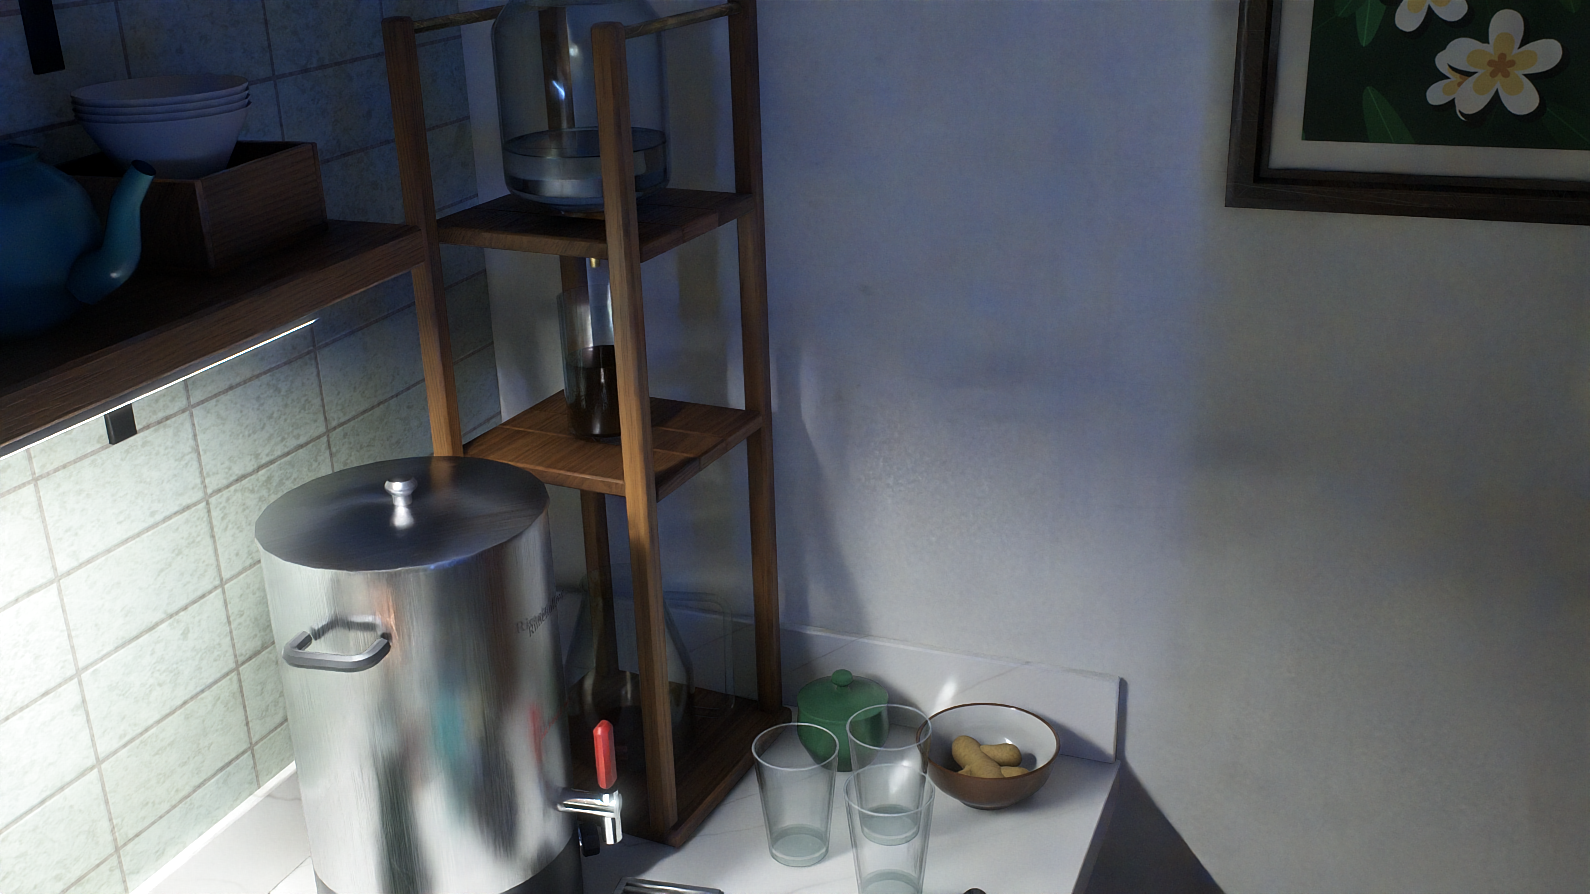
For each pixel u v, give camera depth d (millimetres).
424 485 1192
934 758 1447
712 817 1413
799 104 1372
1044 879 1316
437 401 1311
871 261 1398
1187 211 1279
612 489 1287
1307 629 1367
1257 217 1260
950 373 1408
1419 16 1159
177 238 955
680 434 1376
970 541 1461
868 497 1485
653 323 1506
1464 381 1245
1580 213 1152
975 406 1410
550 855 1216
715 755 1475
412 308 1446
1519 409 1237
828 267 1416
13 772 1076
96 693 1138
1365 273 1244
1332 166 1219
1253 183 1233
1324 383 1287
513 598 1125
